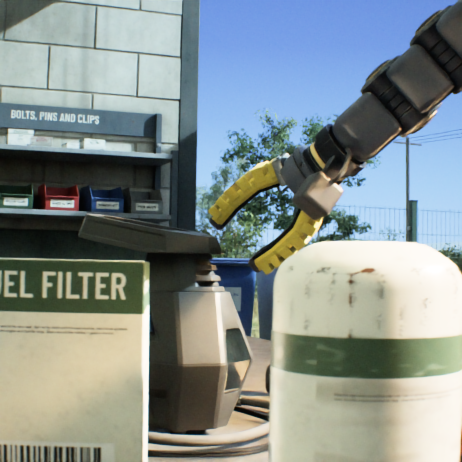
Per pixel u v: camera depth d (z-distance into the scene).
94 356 0.390
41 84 3.792
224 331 0.574
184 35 4.074
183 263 0.588
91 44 3.891
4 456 0.385
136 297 0.394
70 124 3.824
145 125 3.965
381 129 0.602
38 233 3.767
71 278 0.392
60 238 3.806
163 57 4.030
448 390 0.336
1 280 0.389
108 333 0.392
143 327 0.394
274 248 0.673
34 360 0.388
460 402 0.349
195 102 4.085
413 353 0.327
